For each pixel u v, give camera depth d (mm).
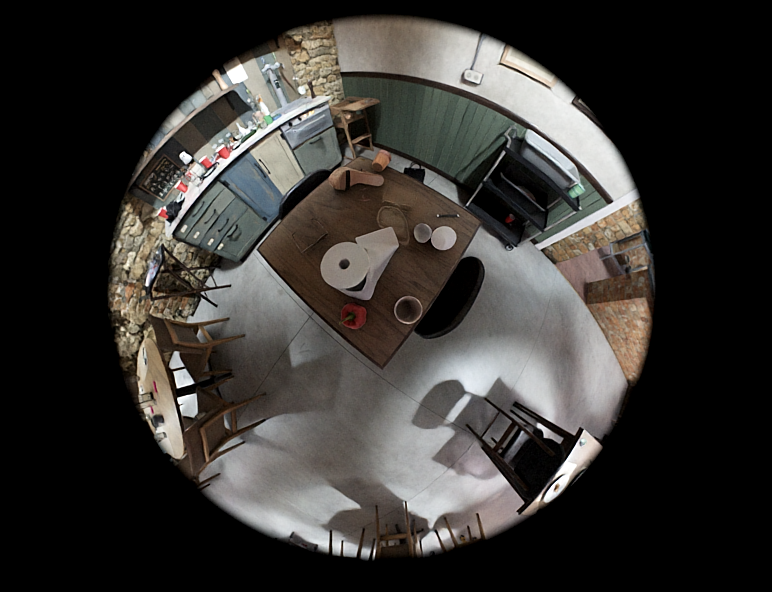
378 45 513
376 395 1127
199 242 822
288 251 539
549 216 1029
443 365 1171
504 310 1258
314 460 954
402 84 832
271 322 1269
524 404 1025
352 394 1130
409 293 496
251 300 1319
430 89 775
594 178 459
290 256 534
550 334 1176
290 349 1215
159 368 452
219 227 920
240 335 1180
